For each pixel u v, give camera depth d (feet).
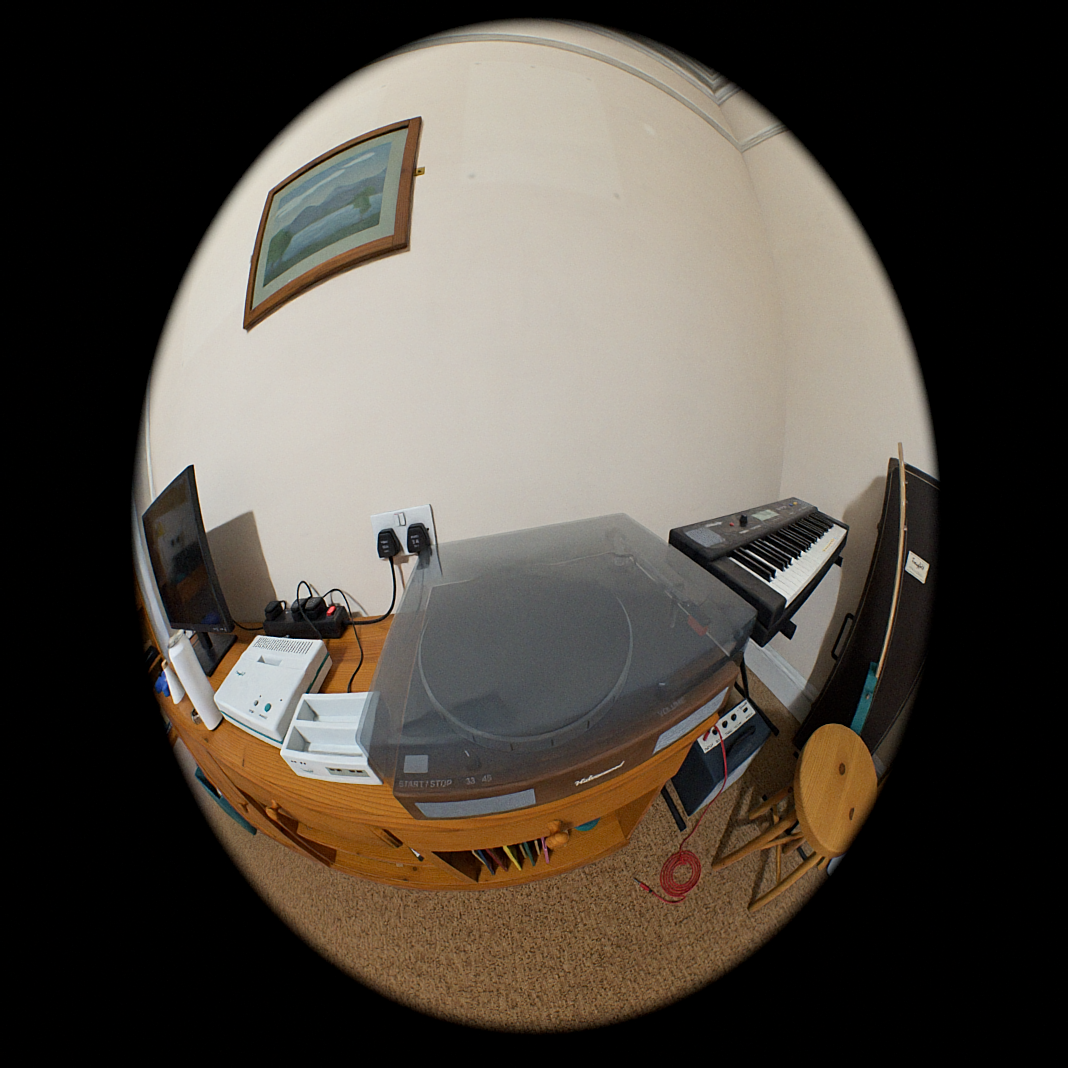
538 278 1.389
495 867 1.442
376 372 1.318
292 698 0.741
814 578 1.051
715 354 1.824
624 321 1.591
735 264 1.583
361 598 1.679
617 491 1.944
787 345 1.960
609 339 1.609
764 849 0.898
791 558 1.120
